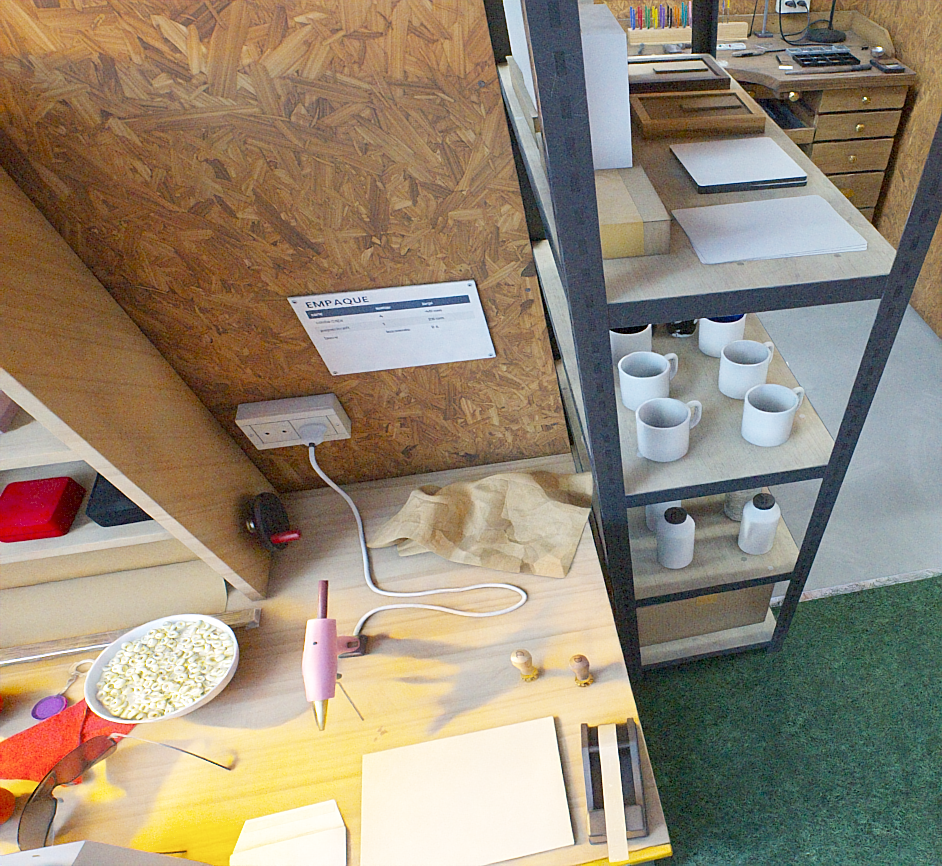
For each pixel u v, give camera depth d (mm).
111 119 668
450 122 739
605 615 1017
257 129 704
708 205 951
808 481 2349
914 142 2785
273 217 781
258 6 622
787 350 2837
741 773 1688
